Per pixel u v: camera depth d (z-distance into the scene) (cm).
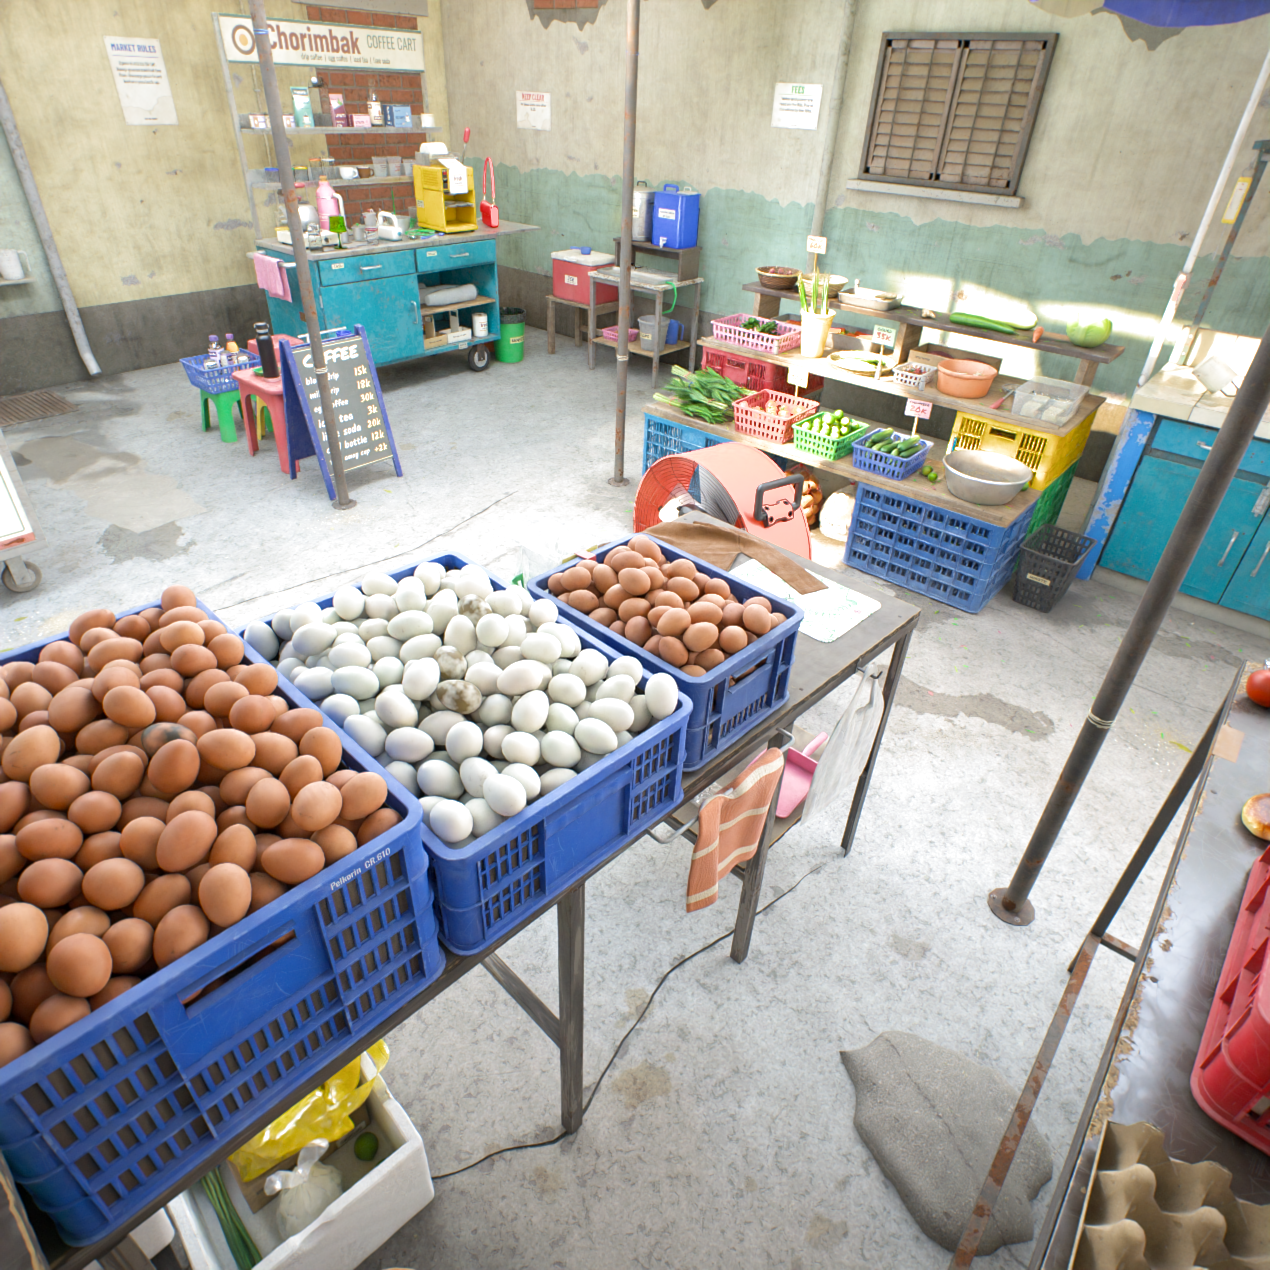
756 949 191.2
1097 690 281.3
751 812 137.9
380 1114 146.9
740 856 142.8
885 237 454.8
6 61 424.0
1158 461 310.2
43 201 457.9
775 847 217.1
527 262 635.7
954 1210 145.0
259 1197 139.7
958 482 306.8
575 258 549.7
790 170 473.8
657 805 119.6
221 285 547.6
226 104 508.6
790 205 482.2
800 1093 164.1
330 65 453.1
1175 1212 68.8
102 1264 78.7
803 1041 173.1
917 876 211.0
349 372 374.3
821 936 194.8
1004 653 297.8
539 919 195.6
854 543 341.7
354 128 463.7
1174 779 245.5
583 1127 157.1
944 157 417.6
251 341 446.1
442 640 125.8
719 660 122.3
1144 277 386.1
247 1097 82.8
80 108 454.6
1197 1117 76.4
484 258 515.4
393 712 103.7
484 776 98.6
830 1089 165.0
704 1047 171.2
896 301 375.5
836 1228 144.9
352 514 369.4
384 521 365.0
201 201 518.9
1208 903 97.2
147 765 86.1
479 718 112.4
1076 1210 69.6
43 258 467.9
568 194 583.4
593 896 201.7
